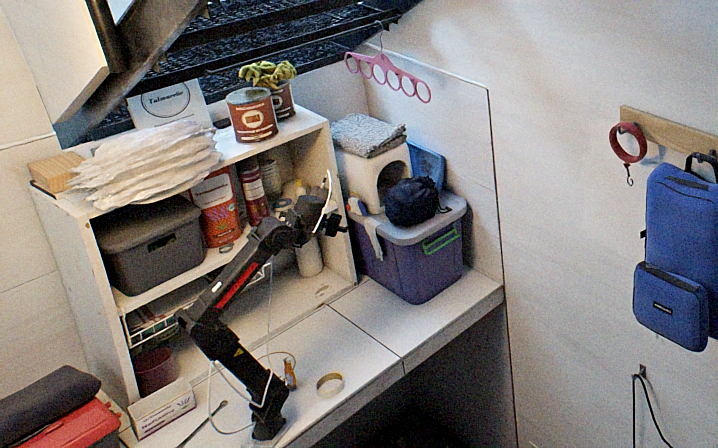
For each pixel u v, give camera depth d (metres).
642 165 1.859
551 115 2.015
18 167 1.868
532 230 2.232
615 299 2.089
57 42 1.666
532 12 1.933
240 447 1.878
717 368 1.918
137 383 1.991
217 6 1.753
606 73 1.836
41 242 1.941
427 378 2.969
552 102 1.996
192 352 2.144
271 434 1.882
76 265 1.870
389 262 2.314
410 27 2.303
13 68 1.819
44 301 1.984
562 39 1.895
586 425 2.373
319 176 2.311
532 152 2.116
